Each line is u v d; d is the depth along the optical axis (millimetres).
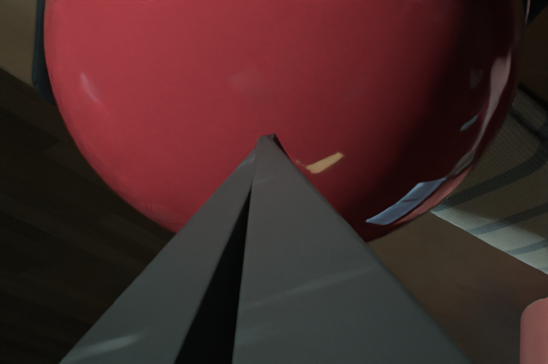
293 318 50
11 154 1480
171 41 88
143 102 94
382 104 91
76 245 1827
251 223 66
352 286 50
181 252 67
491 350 460
